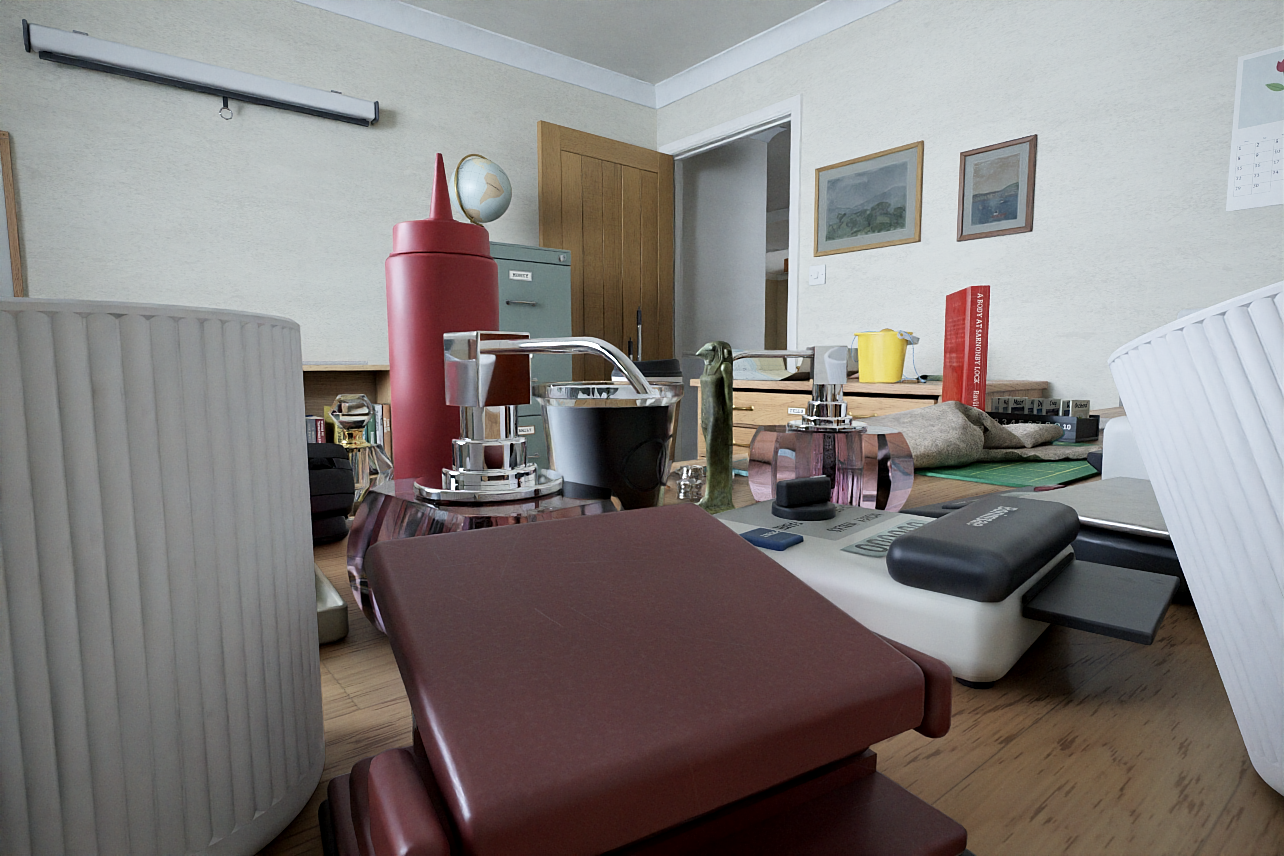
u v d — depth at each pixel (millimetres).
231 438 137
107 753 121
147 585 124
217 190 2551
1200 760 183
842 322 2975
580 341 222
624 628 134
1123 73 2129
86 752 120
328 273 2814
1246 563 156
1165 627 274
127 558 122
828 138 2969
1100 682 228
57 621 117
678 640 132
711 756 107
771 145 4724
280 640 149
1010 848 150
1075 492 389
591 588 147
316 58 2726
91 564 119
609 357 214
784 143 4682
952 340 941
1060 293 2307
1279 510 148
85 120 2301
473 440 254
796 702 119
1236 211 1944
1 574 114
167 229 2465
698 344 4152
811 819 142
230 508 136
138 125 2391
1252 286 1928
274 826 146
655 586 151
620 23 3017
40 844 118
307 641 160
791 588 157
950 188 2571
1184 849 150
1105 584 241
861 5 2776
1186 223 2033
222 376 134
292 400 155
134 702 124
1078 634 268
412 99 2973
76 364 116
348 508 415
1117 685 225
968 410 700
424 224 313
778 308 11855
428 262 311
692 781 106
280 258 2699
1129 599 226
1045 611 216
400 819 91
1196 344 158
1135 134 2116
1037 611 217
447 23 2979
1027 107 2348
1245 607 158
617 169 3495
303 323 2769
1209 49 1966
